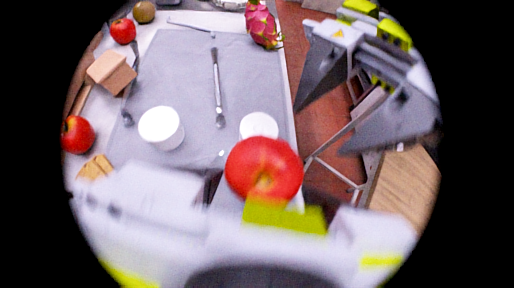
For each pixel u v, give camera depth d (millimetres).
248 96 352
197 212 62
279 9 2201
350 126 771
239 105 340
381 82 141
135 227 50
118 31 335
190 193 73
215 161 286
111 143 275
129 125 283
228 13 483
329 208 96
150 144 283
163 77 347
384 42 108
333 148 1359
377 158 370
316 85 136
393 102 98
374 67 121
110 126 288
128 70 290
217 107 301
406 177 328
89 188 58
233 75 372
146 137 242
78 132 225
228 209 257
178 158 280
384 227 75
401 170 333
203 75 361
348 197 1203
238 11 492
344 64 134
